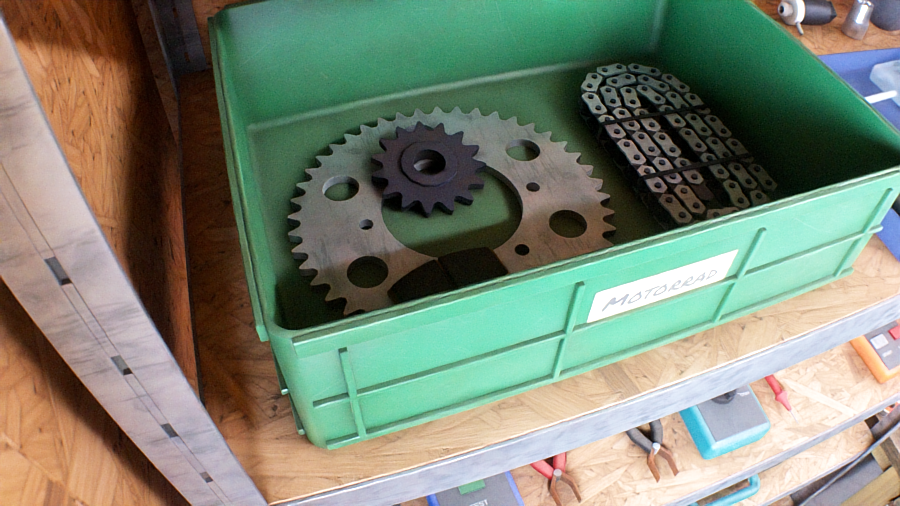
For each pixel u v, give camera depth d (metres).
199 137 0.534
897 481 1.078
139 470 0.293
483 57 0.557
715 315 0.392
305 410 0.319
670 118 0.517
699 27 0.534
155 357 0.205
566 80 0.580
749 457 0.705
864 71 0.627
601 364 0.379
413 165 0.475
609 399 0.382
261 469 0.350
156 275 0.444
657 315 0.365
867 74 0.624
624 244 0.301
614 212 0.463
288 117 0.534
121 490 0.260
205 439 0.253
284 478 0.347
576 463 0.706
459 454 0.361
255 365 0.393
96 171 0.343
